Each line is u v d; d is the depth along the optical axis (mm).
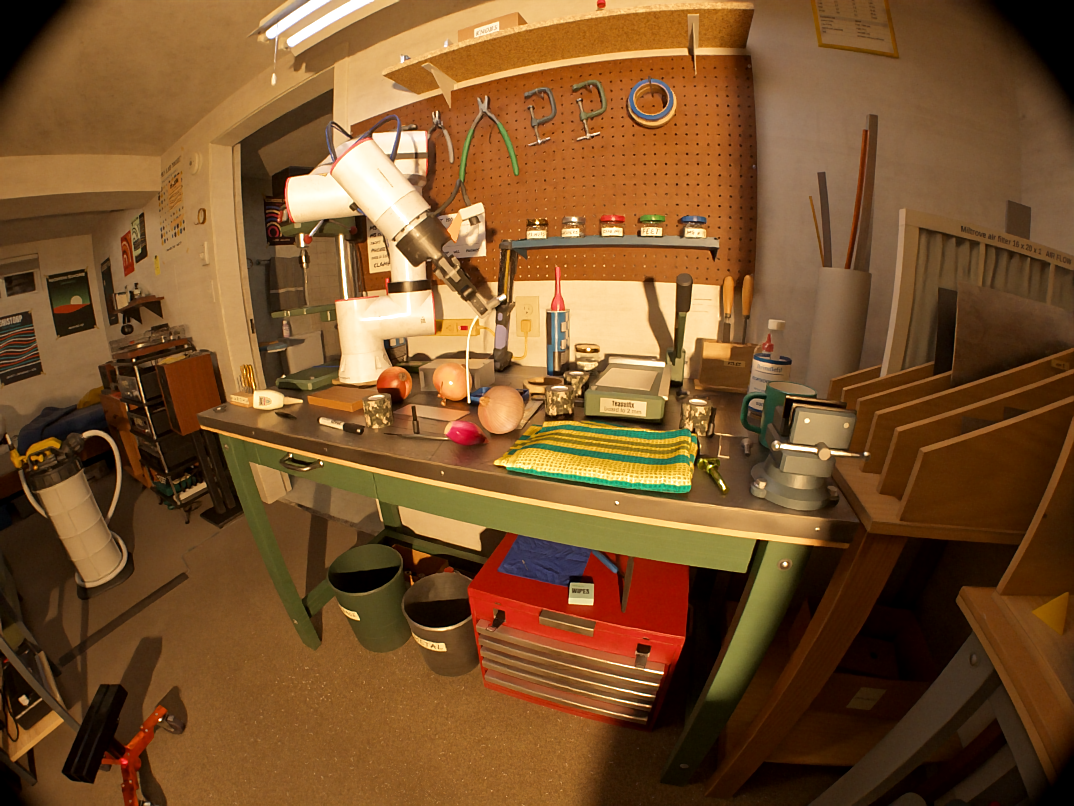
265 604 1279
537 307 1047
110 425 1976
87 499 1143
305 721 861
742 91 650
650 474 446
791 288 800
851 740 590
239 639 1099
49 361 2038
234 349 1679
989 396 345
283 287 2729
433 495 661
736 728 700
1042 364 290
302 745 789
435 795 713
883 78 511
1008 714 190
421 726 897
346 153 421
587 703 871
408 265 899
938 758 459
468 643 1026
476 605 888
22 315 1725
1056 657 155
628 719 829
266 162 2069
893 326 490
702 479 473
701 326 916
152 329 1910
